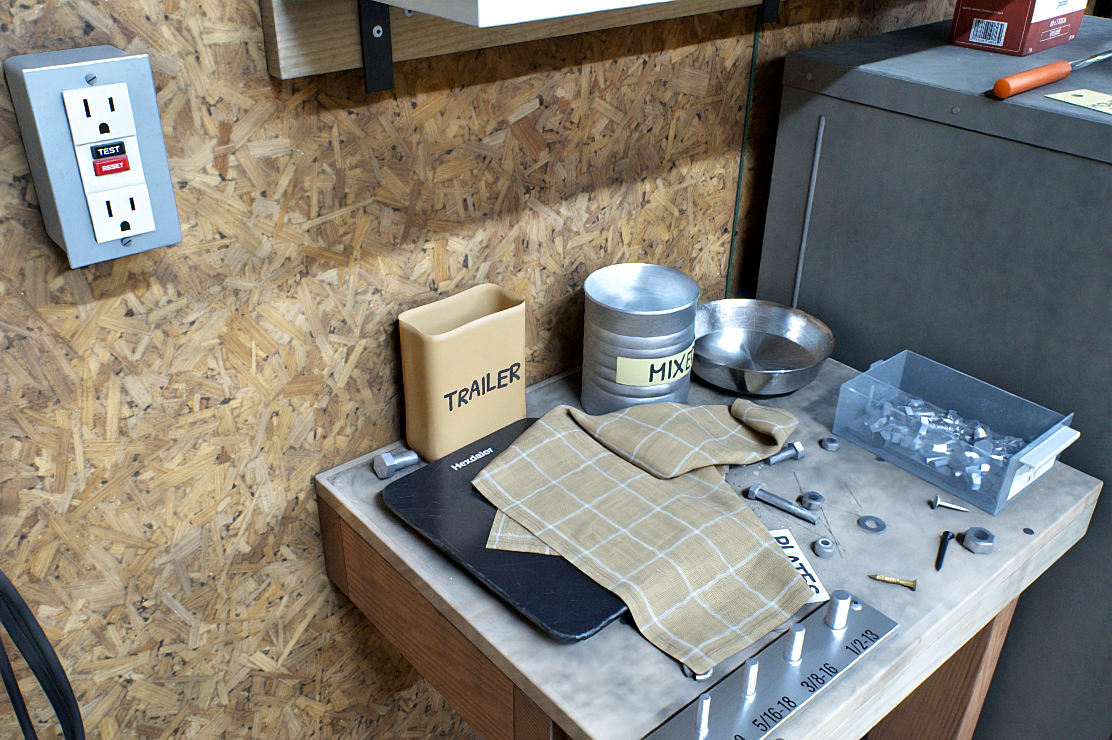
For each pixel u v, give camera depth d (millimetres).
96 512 684
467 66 742
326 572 851
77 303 619
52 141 523
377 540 736
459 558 686
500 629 651
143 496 704
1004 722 973
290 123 666
